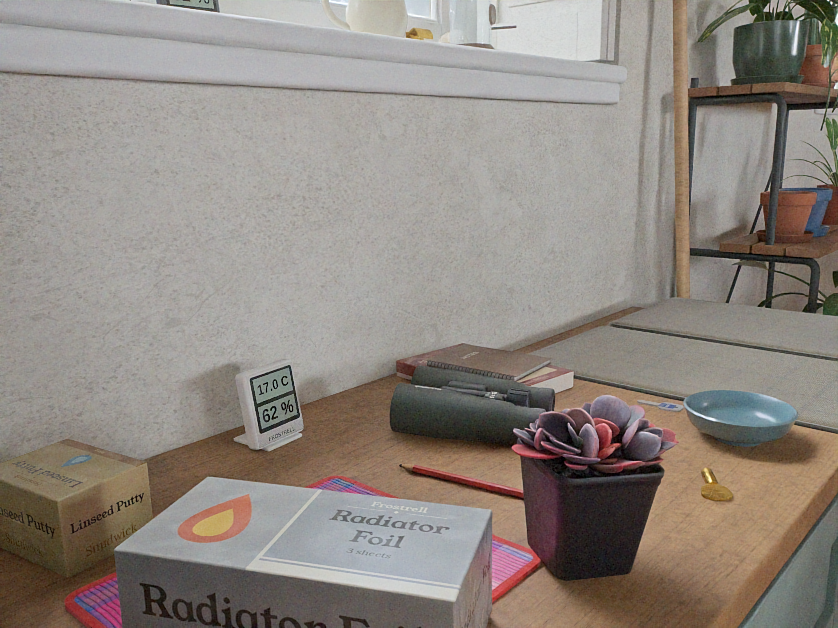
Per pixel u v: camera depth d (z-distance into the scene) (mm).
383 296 972
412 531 445
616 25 1339
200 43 716
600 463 496
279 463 725
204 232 762
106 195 682
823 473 682
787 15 1529
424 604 382
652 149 1498
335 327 916
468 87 1017
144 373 734
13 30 593
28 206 634
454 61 985
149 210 715
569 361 1030
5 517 566
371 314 960
